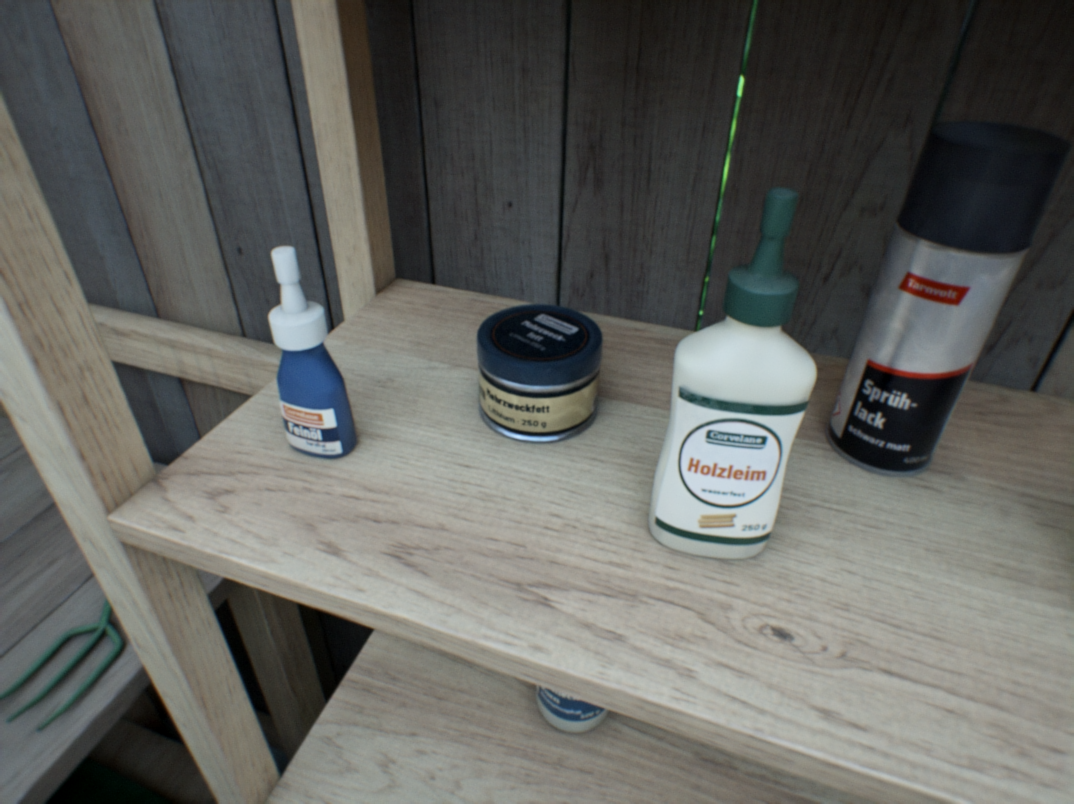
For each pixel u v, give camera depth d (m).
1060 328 0.502
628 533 0.373
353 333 0.554
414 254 0.668
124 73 0.672
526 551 0.361
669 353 0.535
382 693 0.691
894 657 0.311
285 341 0.375
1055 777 0.267
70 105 0.719
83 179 0.771
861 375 0.403
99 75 0.684
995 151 0.310
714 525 0.343
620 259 0.595
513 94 0.550
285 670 0.966
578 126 0.545
